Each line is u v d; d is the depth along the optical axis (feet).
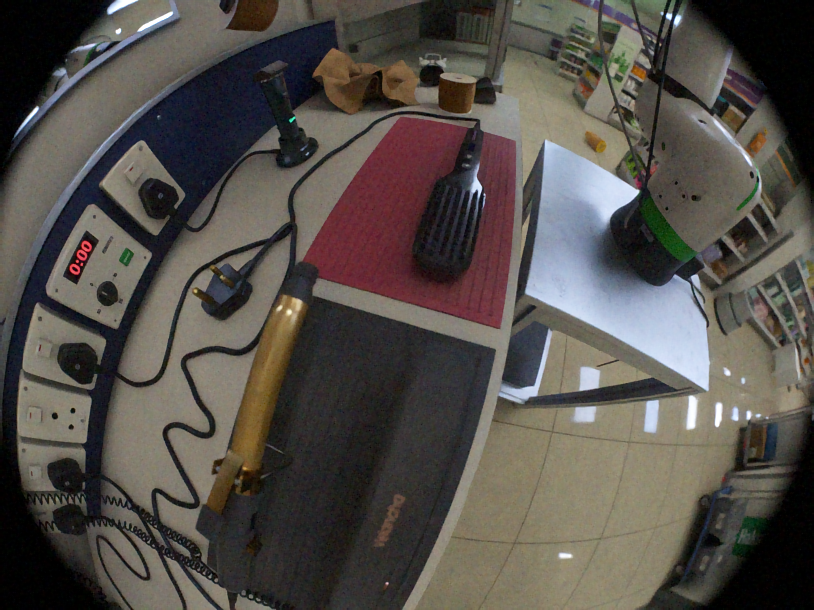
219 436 0.609
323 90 1.493
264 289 0.797
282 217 0.918
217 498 0.356
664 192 0.585
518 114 1.294
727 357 3.203
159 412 0.618
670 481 2.399
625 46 3.396
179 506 0.475
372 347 0.715
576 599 1.712
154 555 0.343
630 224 0.837
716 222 0.403
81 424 0.368
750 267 2.277
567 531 2.456
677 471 2.445
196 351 0.692
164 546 0.385
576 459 2.948
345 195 0.940
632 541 2.049
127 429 0.570
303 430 0.626
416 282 0.784
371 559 0.338
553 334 3.733
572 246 0.922
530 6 9.351
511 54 12.351
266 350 0.503
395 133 1.117
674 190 0.528
